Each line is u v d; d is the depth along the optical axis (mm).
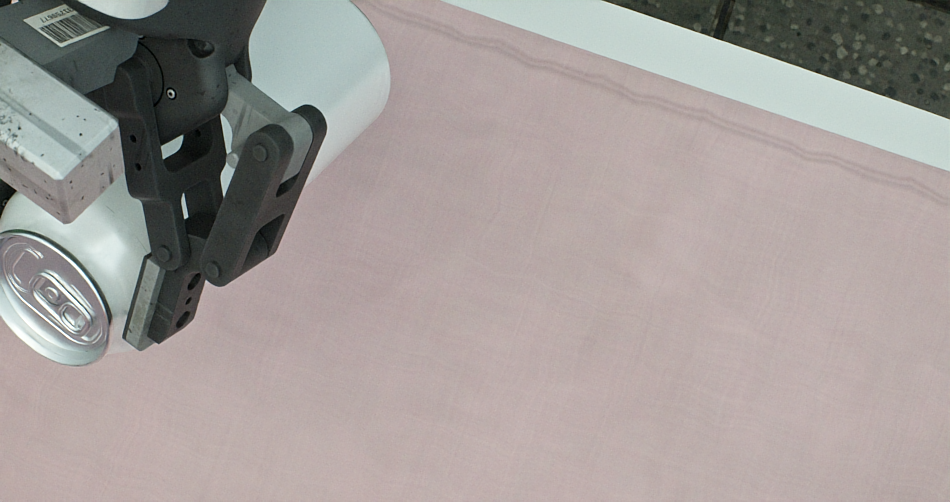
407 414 877
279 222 666
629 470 871
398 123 893
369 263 886
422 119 893
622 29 896
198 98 638
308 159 649
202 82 635
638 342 878
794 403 872
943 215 880
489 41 896
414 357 880
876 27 1620
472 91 894
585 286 882
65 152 578
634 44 895
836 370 873
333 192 890
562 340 879
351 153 892
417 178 890
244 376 881
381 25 899
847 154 885
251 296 885
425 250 886
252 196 640
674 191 885
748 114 889
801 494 867
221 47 631
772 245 881
